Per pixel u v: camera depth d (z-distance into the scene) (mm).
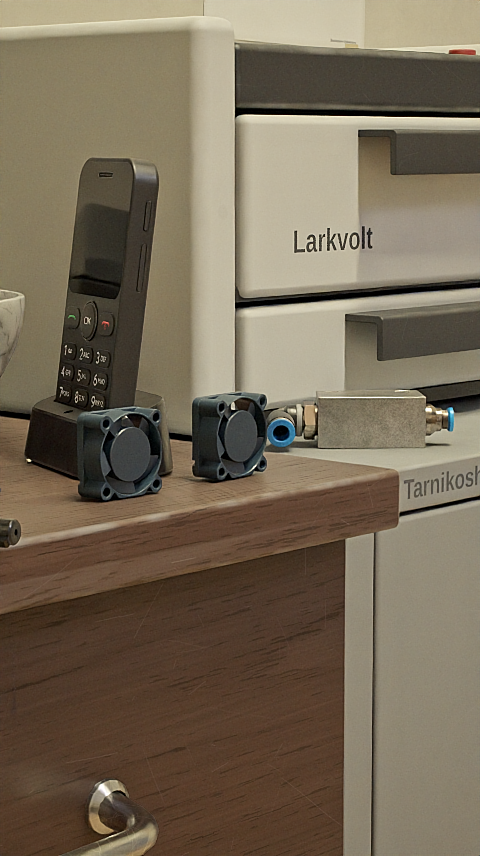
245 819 820
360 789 972
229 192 1030
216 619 797
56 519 729
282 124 1051
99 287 833
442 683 1013
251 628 812
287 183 1058
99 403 824
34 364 1110
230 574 800
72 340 855
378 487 832
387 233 1122
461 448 1035
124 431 767
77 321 850
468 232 1177
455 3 2001
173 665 781
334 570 847
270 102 1050
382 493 834
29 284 1107
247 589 809
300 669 837
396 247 1129
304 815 848
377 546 966
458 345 1136
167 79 1021
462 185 1169
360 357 1115
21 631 722
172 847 790
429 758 1011
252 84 1038
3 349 890
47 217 1091
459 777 1031
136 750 771
